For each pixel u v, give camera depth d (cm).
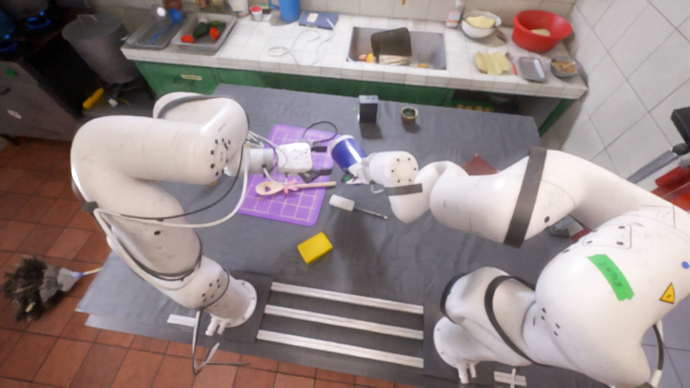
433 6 160.6
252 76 154.3
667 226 25.4
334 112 125.7
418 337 74.8
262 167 78.4
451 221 40.3
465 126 121.5
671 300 23.3
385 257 88.9
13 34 164.2
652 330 155.3
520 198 30.2
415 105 128.7
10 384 139.5
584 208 32.4
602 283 23.7
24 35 163.7
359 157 82.5
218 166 38.4
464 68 140.3
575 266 25.6
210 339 76.2
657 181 94.5
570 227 135.2
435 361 71.3
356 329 77.6
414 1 159.7
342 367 72.9
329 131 119.2
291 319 78.8
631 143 108.9
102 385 139.6
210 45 141.7
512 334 39.0
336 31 158.6
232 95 131.5
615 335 22.4
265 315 79.3
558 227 92.7
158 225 38.5
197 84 164.1
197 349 148.5
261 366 144.5
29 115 186.1
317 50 147.0
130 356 146.5
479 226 33.9
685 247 24.2
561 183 30.9
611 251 25.3
